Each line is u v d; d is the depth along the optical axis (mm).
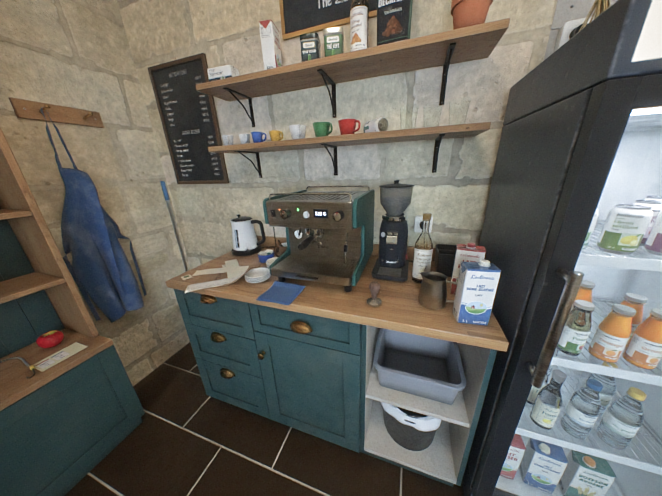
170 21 1263
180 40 1281
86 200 1205
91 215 1231
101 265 1294
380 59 861
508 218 761
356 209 804
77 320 1131
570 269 513
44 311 1143
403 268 1054
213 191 1562
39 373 940
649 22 369
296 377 1047
